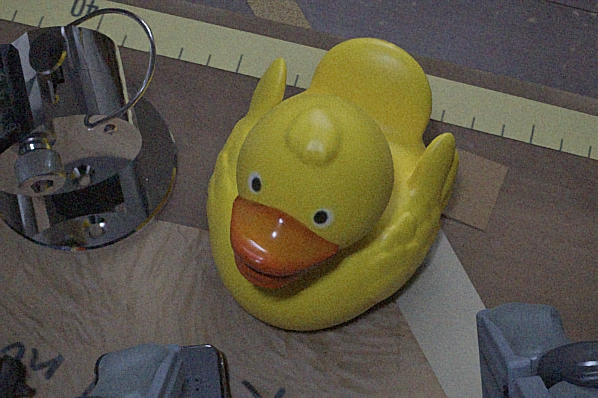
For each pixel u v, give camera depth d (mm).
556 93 431
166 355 207
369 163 339
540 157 421
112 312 395
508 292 402
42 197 405
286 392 386
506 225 411
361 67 380
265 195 342
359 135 338
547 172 419
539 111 428
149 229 406
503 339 196
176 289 398
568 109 428
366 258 369
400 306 398
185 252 403
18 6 438
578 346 184
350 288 370
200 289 399
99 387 197
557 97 430
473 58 1428
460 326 396
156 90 427
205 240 405
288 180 336
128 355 206
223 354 390
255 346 392
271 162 338
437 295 400
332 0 1453
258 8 1444
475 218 411
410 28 1441
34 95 358
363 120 342
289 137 334
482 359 211
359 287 372
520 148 422
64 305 395
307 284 367
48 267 400
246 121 388
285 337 393
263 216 341
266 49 434
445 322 396
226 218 376
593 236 410
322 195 336
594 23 1452
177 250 404
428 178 375
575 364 178
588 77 1423
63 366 387
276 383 387
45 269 400
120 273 400
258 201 344
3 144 359
